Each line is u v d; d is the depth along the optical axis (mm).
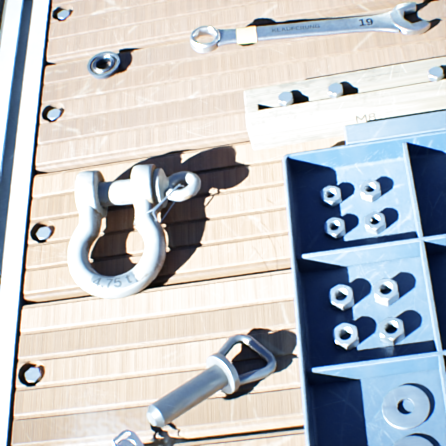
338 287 847
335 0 1059
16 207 985
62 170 1013
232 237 914
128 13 1112
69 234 954
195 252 913
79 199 924
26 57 1122
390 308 837
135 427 827
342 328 825
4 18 1214
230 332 861
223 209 934
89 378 862
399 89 927
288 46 1034
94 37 1101
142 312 889
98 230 926
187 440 826
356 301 847
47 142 1028
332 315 845
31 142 1030
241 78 1022
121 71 1065
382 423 782
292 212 889
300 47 1030
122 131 1016
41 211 976
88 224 919
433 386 790
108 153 1003
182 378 844
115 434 827
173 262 912
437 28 1008
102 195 932
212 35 1029
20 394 866
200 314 876
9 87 1083
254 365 837
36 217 973
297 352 837
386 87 944
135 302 896
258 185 943
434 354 781
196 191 920
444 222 873
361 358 817
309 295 860
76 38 1106
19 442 840
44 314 908
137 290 891
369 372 798
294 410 807
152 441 826
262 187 942
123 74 1059
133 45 1084
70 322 898
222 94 1017
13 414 868
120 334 880
